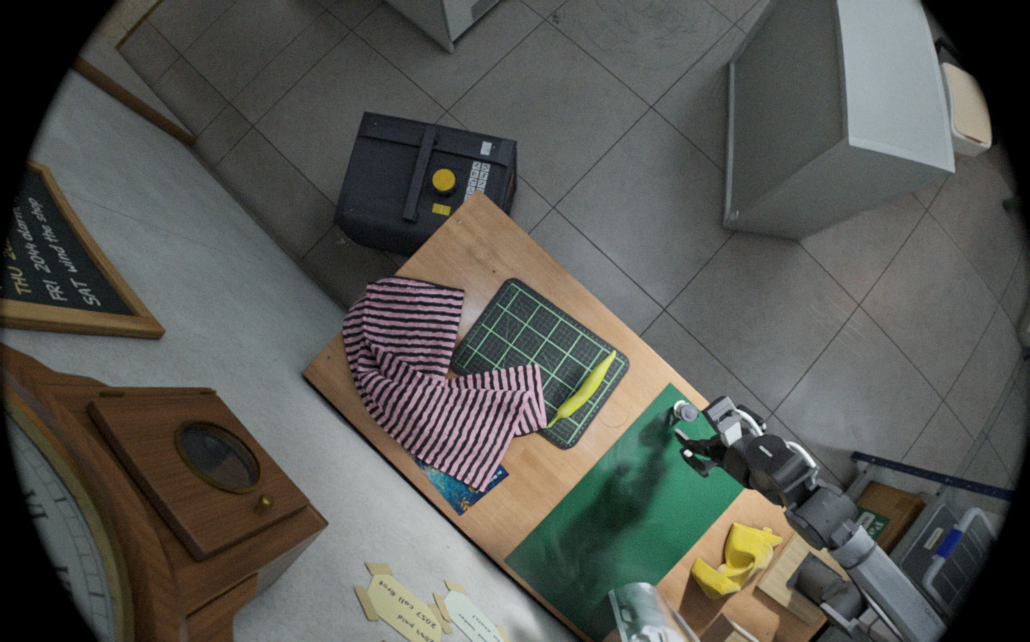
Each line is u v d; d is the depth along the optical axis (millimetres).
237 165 1812
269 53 1844
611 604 849
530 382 870
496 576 829
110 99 1307
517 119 1818
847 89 1037
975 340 1757
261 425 632
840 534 520
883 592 484
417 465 868
